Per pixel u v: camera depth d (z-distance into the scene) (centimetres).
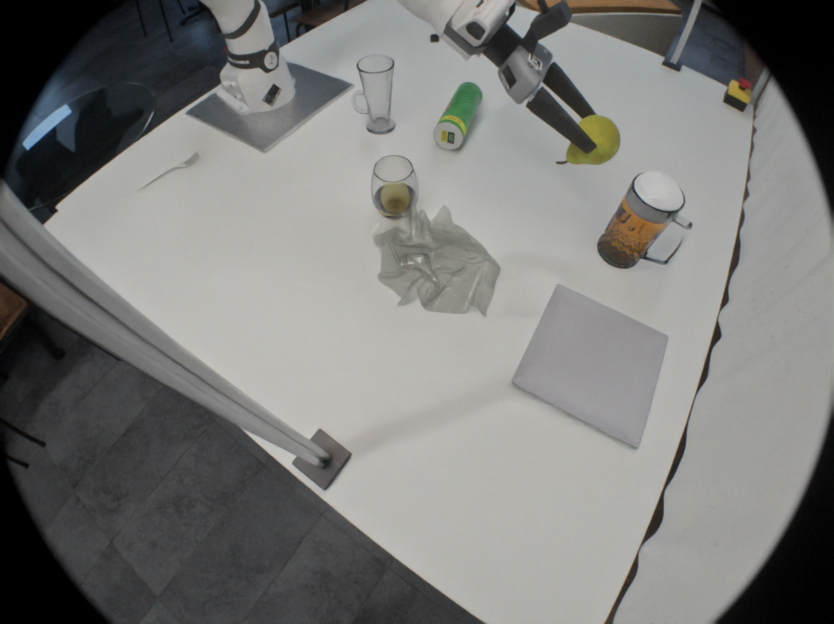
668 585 36.5
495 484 49.8
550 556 45.3
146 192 78.0
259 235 71.1
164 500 118.5
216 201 75.8
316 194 76.1
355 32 111.2
